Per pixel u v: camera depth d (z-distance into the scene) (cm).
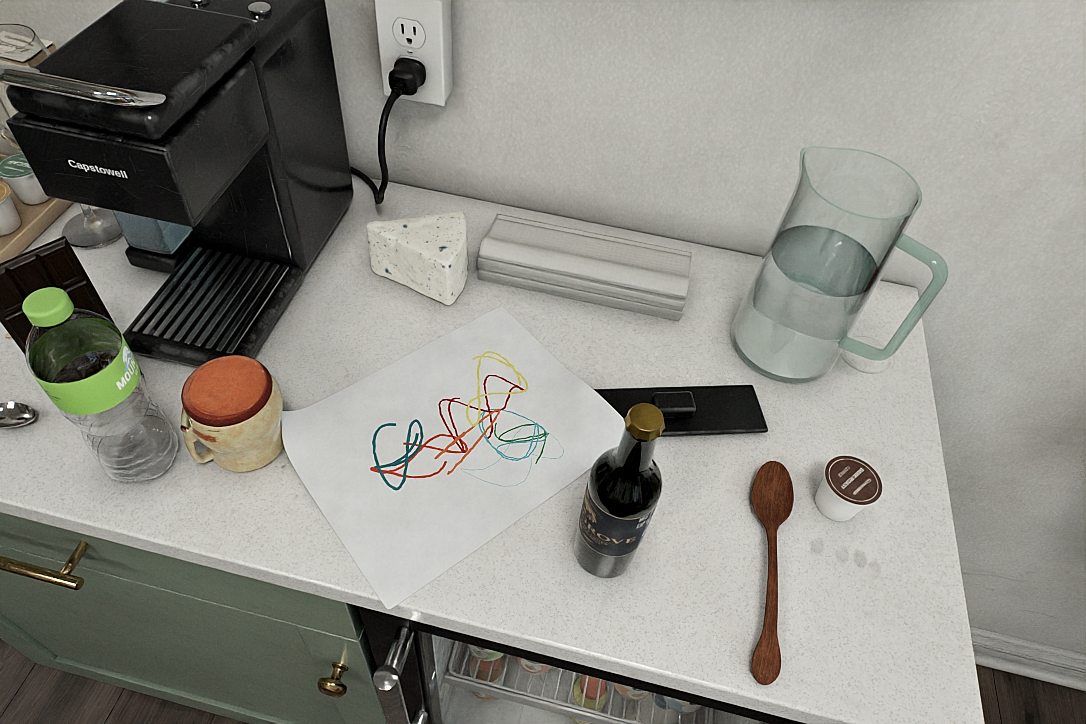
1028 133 71.6
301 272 79.9
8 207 81.4
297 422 69.2
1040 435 101.7
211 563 62.3
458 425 70.8
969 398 99.6
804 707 56.3
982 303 87.6
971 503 116.3
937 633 60.7
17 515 64.7
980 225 80.1
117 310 77.4
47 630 110.9
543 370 75.8
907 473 70.6
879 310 84.8
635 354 78.1
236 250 79.9
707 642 59.0
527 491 66.7
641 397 73.2
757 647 57.5
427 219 79.6
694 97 76.7
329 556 61.6
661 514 66.1
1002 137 72.5
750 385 75.1
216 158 59.4
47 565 81.7
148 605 87.3
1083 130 70.2
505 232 83.8
